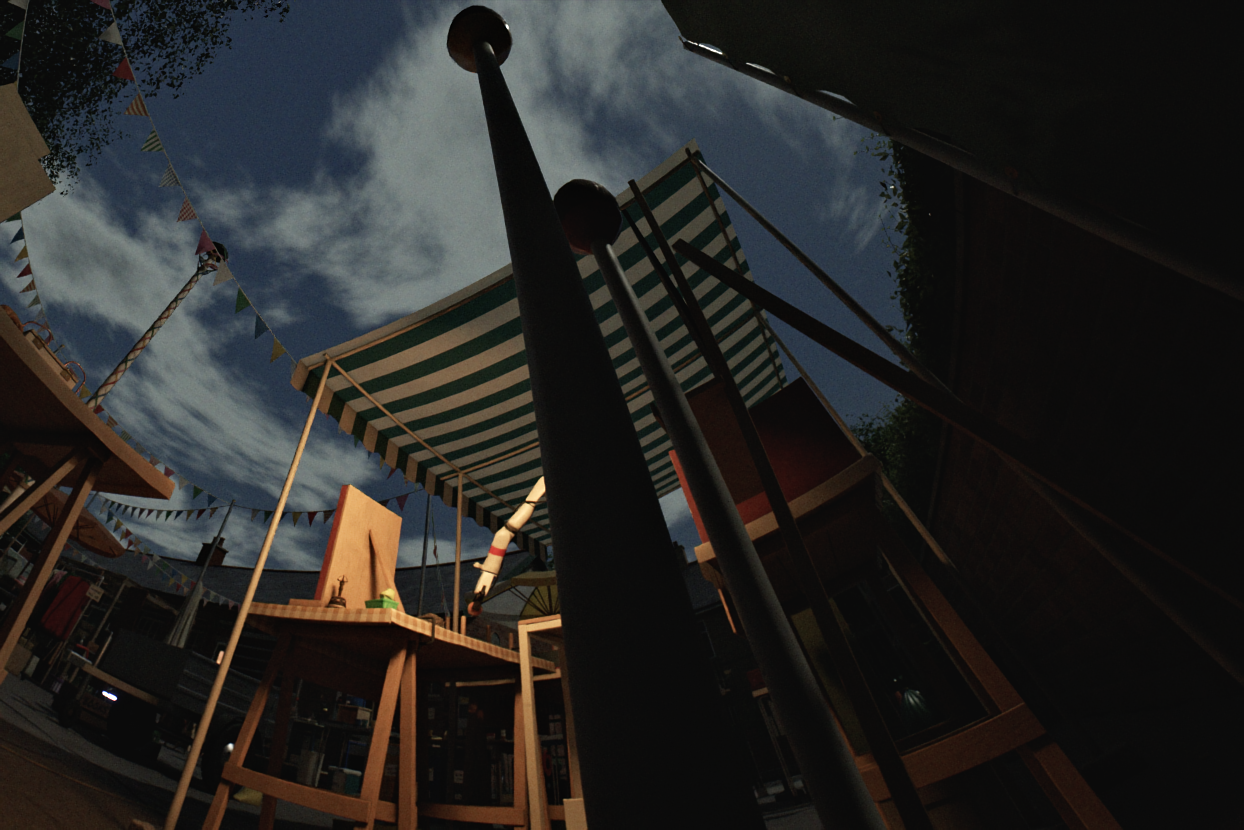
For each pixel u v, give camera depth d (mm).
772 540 489
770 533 498
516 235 189
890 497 1930
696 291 2080
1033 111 224
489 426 2121
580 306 133
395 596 822
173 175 2990
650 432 2102
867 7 471
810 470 556
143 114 2964
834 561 500
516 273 168
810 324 640
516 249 180
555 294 140
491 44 668
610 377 101
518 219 199
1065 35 168
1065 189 180
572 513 60
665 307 2069
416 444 2164
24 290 3396
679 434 239
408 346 2120
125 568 6319
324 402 2033
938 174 1165
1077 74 160
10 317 651
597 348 113
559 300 136
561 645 585
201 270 3734
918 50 394
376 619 632
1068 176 178
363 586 903
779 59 796
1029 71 219
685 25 1233
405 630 638
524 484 2158
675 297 743
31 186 1137
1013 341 478
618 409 88
